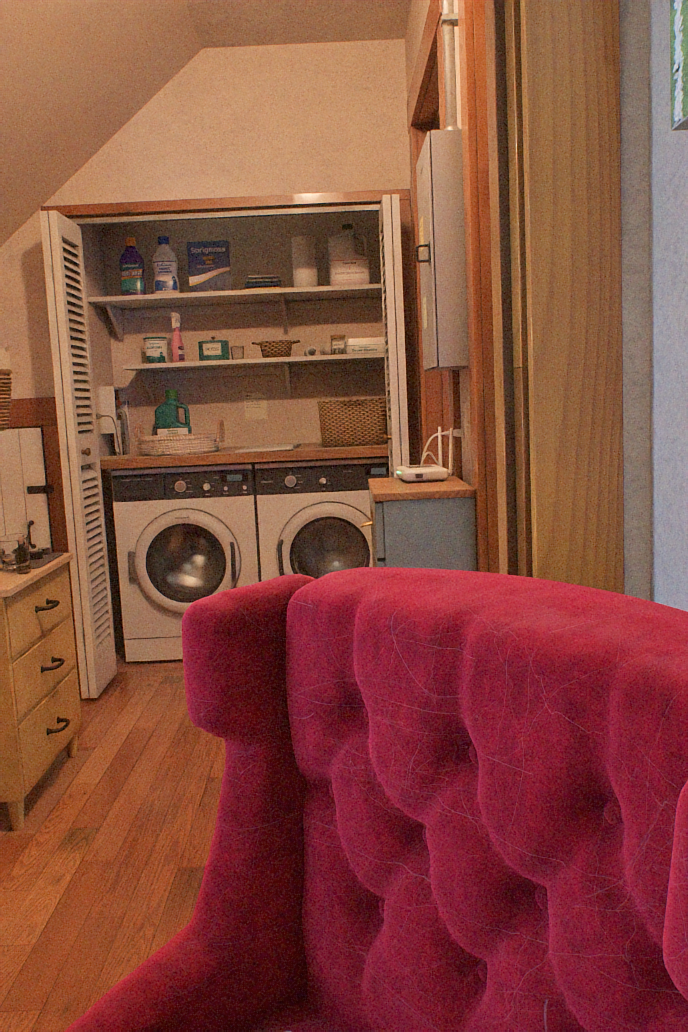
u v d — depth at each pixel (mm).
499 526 1035
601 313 896
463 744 760
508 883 720
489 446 1980
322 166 3477
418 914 800
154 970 895
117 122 3385
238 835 920
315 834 924
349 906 897
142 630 3892
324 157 3473
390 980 829
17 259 3512
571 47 864
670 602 895
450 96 2041
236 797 927
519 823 673
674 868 476
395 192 3470
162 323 4331
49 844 2312
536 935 704
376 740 810
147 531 3794
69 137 3190
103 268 4267
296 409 4389
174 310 4303
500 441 1003
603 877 620
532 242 887
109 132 3403
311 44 3421
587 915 630
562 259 889
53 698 2648
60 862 2216
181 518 3782
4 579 2429
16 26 2427
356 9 3141
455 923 758
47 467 3596
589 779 635
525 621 701
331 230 4283
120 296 3962
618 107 871
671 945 477
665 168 852
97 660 3477
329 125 3458
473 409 2009
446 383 3229
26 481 3603
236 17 3160
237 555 3822
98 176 3475
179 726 3133
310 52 3424
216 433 4030
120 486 3809
